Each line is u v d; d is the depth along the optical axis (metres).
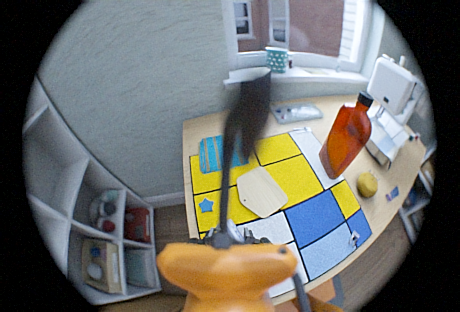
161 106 0.451
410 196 0.438
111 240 0.464
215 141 0.399
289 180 0.295
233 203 0.277
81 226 0.274
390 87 0.167
